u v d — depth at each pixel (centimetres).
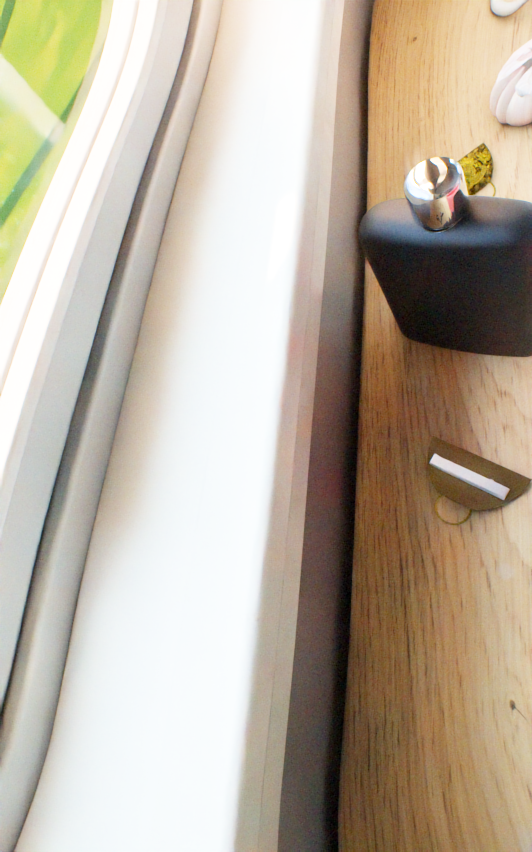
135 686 15.1
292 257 18.6
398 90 40.6
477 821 20.5
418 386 29.5
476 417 26.9
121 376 21.0
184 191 24.7
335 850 25.1
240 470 16.0
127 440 19.7
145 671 15.1
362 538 27.9
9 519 16.6
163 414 19.1
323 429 28.2
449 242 19.6
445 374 28.8
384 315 32.7
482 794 20.6
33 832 15.1
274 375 16.8
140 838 13.1
